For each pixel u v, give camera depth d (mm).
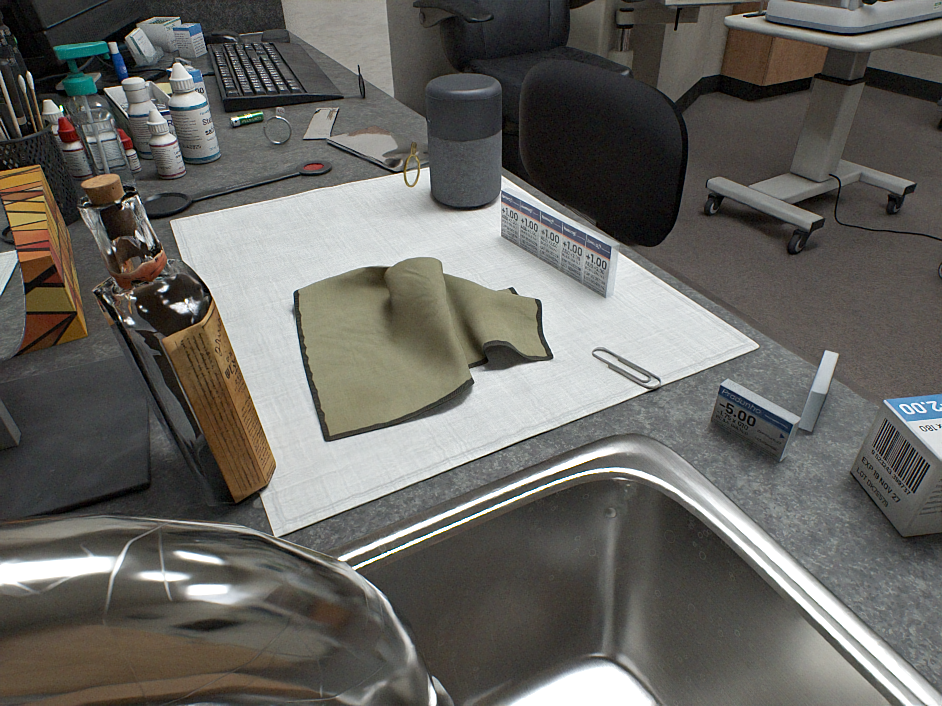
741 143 3186
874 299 2021
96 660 54
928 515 345
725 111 3609
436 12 2194
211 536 66
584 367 481
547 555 412
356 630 73
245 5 1521
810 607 320
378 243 650
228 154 876
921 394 1655
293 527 368
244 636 62
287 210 721
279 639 65
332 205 727
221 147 899
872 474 374
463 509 374
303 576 70
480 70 2229
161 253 314
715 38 3719
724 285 2108
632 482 394
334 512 376
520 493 383
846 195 2659
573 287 573
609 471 396
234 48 1347
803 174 2437
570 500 396
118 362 491
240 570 64
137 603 56
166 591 58
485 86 645
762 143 3180
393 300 503
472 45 2303
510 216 629
